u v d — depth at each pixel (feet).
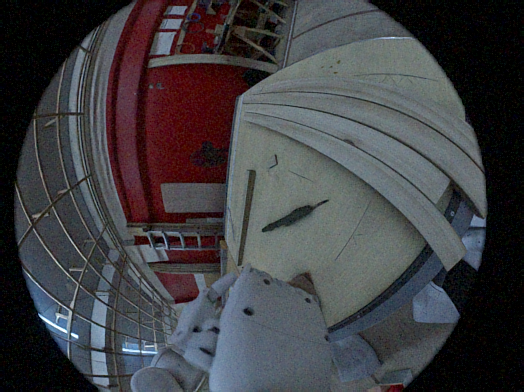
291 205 1.079
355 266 0.573
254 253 1.814
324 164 0.744
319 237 0.829
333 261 0.718
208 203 7.661
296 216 0.942
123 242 6.396
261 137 1.398
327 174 0.735
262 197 1.506
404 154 0.268
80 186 3.232
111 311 3.125
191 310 0.231
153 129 4.554
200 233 7.231
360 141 0.437
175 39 2.286
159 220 7.200
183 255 8.885
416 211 0.246
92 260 3.689
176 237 8.267
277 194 1.245
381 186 0.379
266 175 1.389
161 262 9.043
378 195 0.460
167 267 9.110
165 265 8.917
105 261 4.854
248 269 0.328
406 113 0.200
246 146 1.782
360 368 1.039
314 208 0.861
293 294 0.280
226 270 3.768
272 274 1.409
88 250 3.547
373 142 0.381
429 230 0.192
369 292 0.463
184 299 13.839
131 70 2.345
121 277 5.269
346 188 0.627
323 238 0.798
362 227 0.549
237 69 4.390
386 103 0.260
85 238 3.479
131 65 2.178
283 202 1.173
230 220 2.777
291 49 2.692
